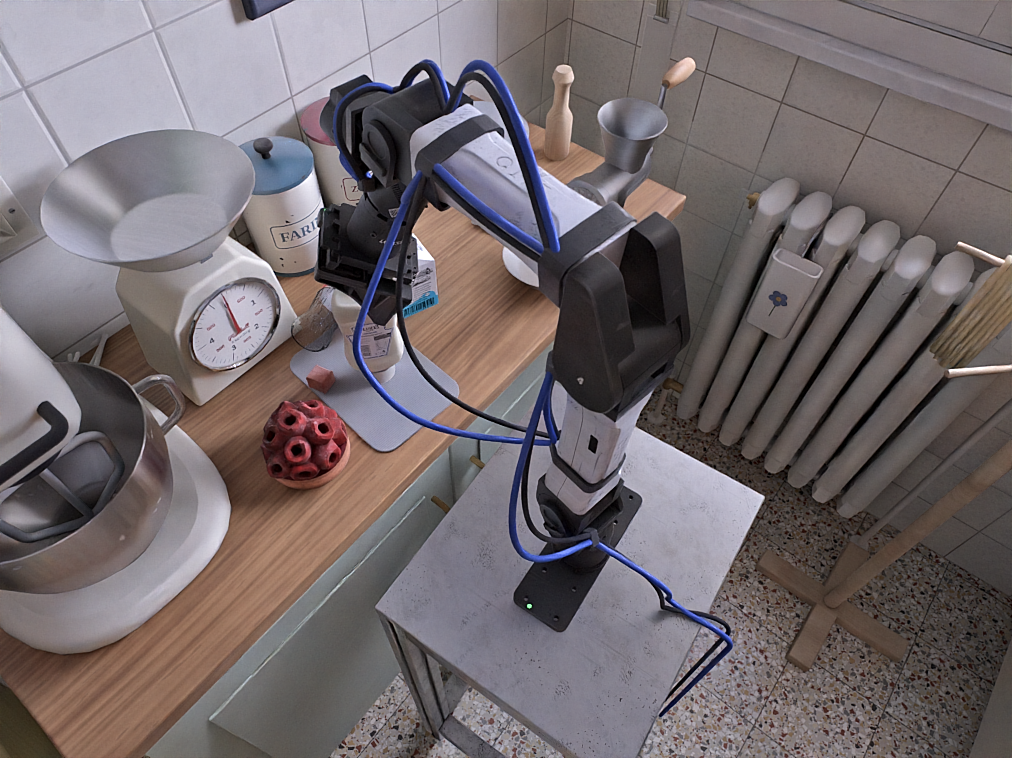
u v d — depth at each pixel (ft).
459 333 3.035
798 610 5.218
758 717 4.783
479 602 2.600
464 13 3.726
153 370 2.903
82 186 2.400
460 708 4.799
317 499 2.560
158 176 2.537
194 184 2.554
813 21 3.607
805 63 3.764
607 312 1.500
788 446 5.058
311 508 2.538
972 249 2.879
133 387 2.129
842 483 4.957
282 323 2.909
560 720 2.366
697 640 5.082
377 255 2.229
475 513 2.813
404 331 1.946
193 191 2.562
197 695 2.214
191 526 2.367
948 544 5.354
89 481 2.389
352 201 3.268
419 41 3.567
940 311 3.662
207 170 2.528
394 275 2.275
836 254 3.834
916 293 4.018
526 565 2.686
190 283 2.457
